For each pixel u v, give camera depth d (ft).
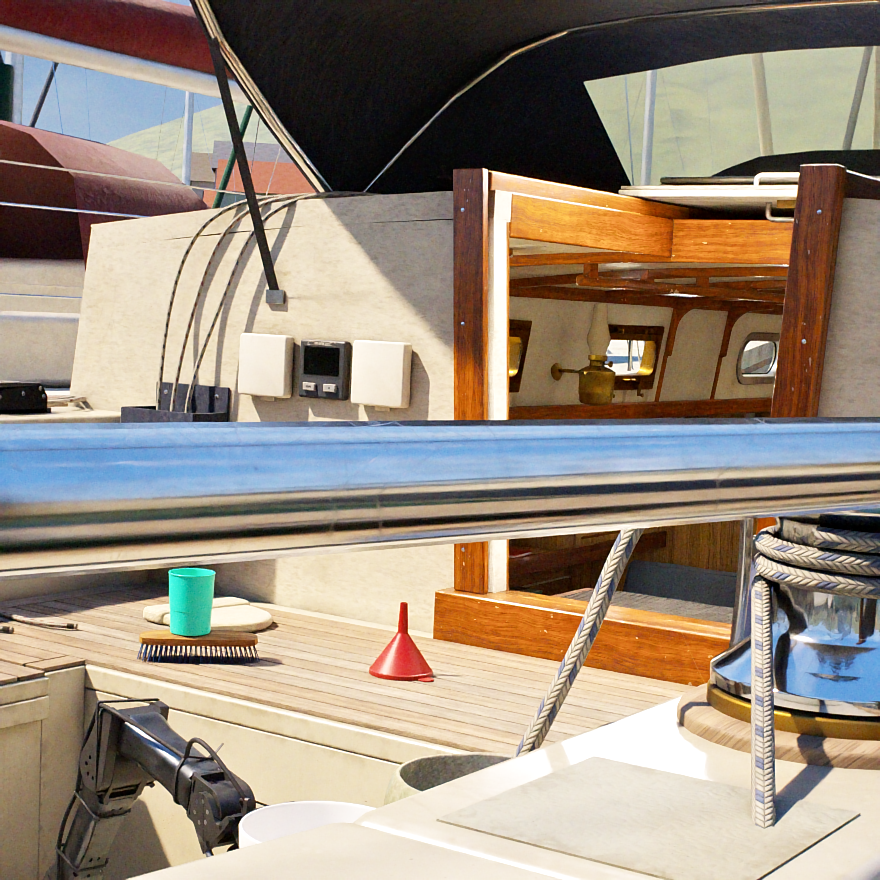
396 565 9.965
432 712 7.752
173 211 21.382
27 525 0.712
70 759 8.446
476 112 12.021
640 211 11.010
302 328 10.307
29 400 10.620
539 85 12.193
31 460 0.718
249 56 10.022
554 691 3.121
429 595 9.834
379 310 9.959
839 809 2.624
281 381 10.290
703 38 11.641
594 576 20.602
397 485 0.865
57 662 8.413
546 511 0.958
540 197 9.858
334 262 10.141
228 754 7.940
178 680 8.165
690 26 11.576
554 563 17.783
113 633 9.220
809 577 3.021
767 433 1.123
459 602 9.442
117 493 0.743
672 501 1.041
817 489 1.158
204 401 10.779
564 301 16.918
